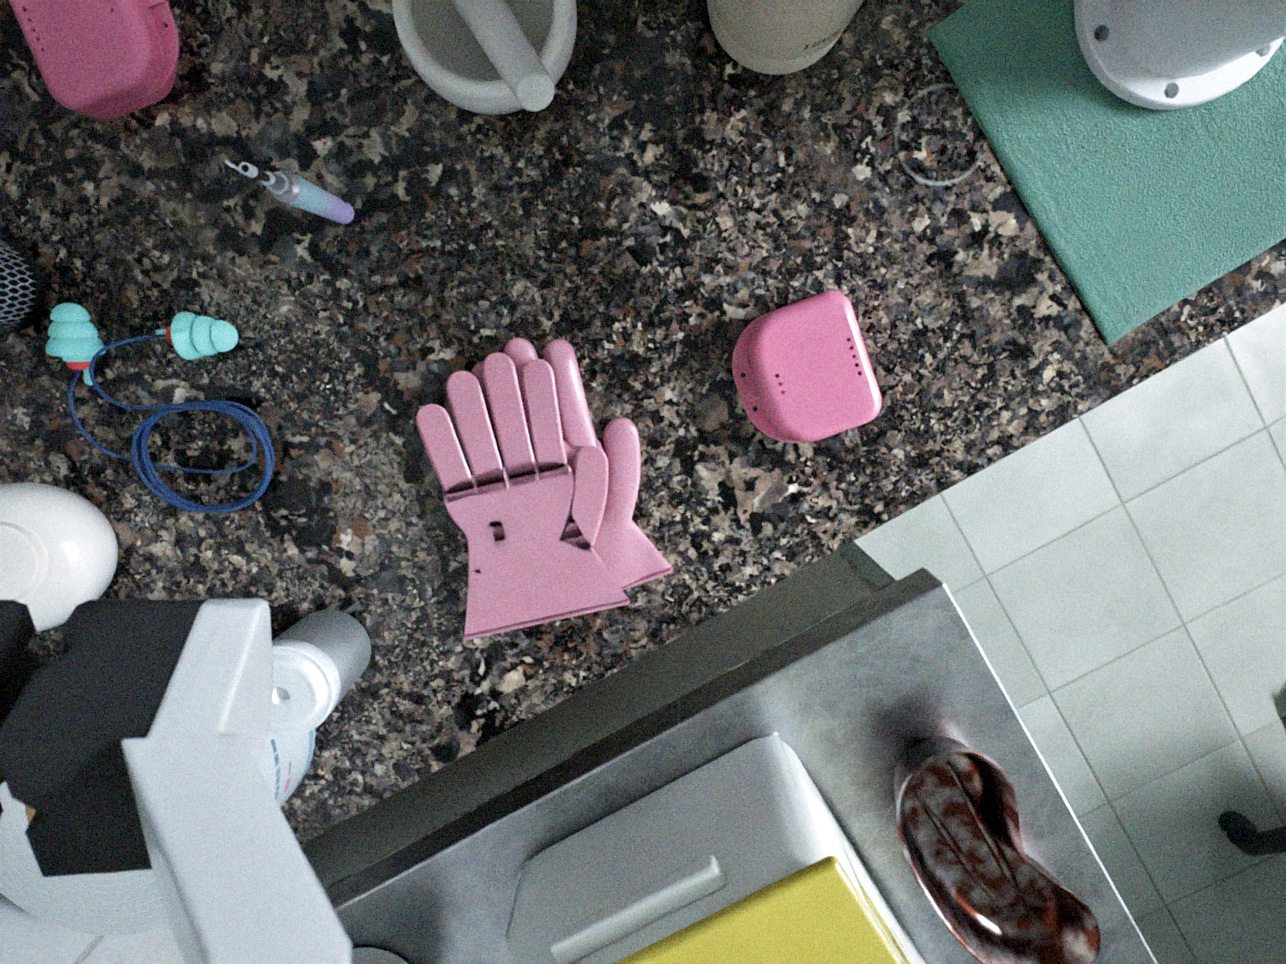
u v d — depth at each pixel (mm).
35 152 441
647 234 445
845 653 493
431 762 513
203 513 482
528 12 403
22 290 440
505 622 477
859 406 431
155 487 479
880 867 523
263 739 70
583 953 397
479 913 535
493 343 458
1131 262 442
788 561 482
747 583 485
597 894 442
